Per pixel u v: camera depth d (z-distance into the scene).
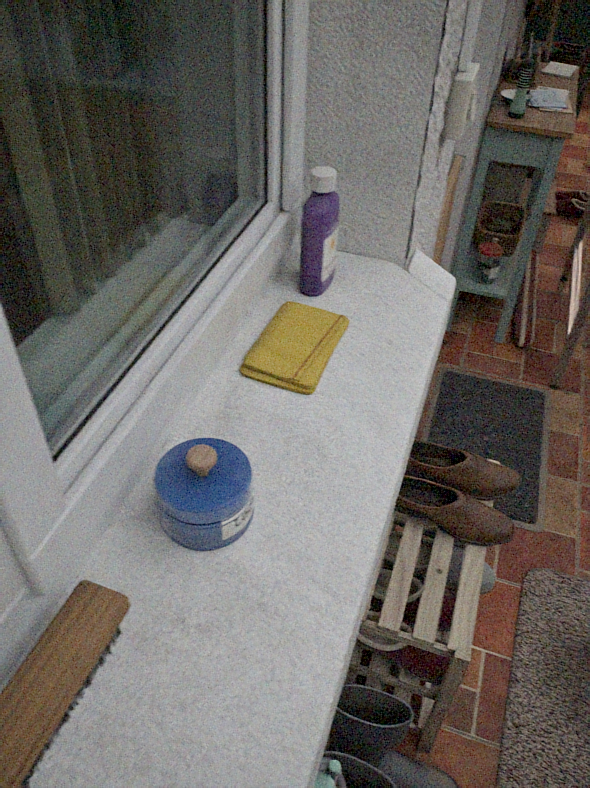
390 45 0.766
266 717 0.501
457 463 1.561
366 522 0.655
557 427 2.318
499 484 1.479
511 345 2.657
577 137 4.301
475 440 2.251
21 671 0.456
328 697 0.535
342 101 0.825
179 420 0.690
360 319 0.837
